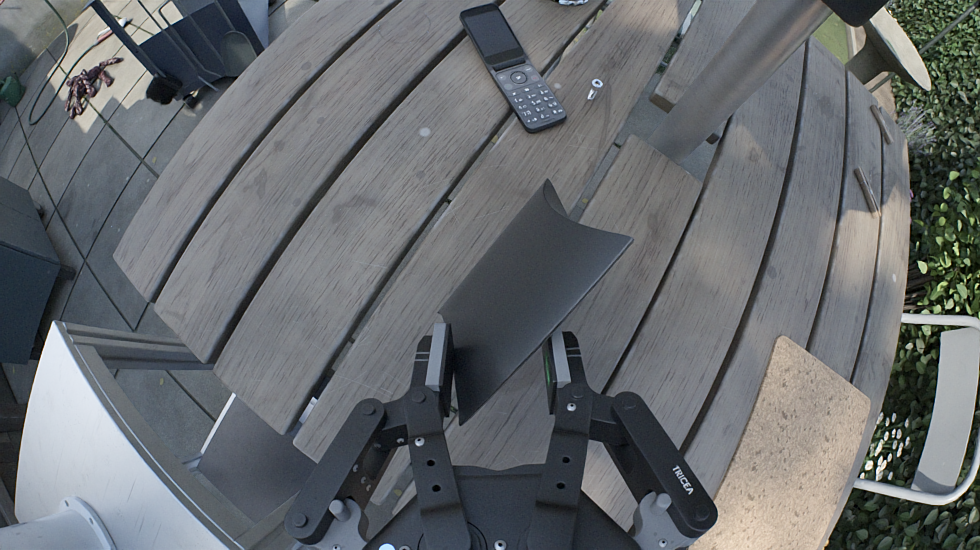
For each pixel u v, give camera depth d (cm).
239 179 31.3
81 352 28.4
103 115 109.5
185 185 30.9
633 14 38.2
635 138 34.4
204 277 29.5
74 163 104.5
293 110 33.0
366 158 32.4
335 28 35.2
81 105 110.2
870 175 37.3
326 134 32.6
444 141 33.1
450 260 31.1
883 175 38.2
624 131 118.0
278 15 121.4
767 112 37.0
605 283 31.5
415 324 30.0
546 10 37.2
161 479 25.5
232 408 71.5
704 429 29.7
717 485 28.7
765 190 34.7
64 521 18.5
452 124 33.4
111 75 113.9
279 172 31.7
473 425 28.8
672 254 32.5
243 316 29.2
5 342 64.1
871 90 134.1
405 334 29.8
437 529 9.2
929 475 36.6
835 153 37.1
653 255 32.3
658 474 10.8
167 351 47.4
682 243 33.1
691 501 9.8
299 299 29.7
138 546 23.1
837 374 31.1
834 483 28.7
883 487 43.6
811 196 35.2
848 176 36.7
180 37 80.1
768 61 20.2
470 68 34.8
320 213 31.2
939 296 62.5
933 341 81.3
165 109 111.0
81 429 24.8
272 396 28.1
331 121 32.9
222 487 67.6
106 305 95.8
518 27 36.3
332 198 31.5
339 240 30.9
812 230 34.3
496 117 33.8
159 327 96.6
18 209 73.6
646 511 10.5
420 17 35.9
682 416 29.8
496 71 34.0
